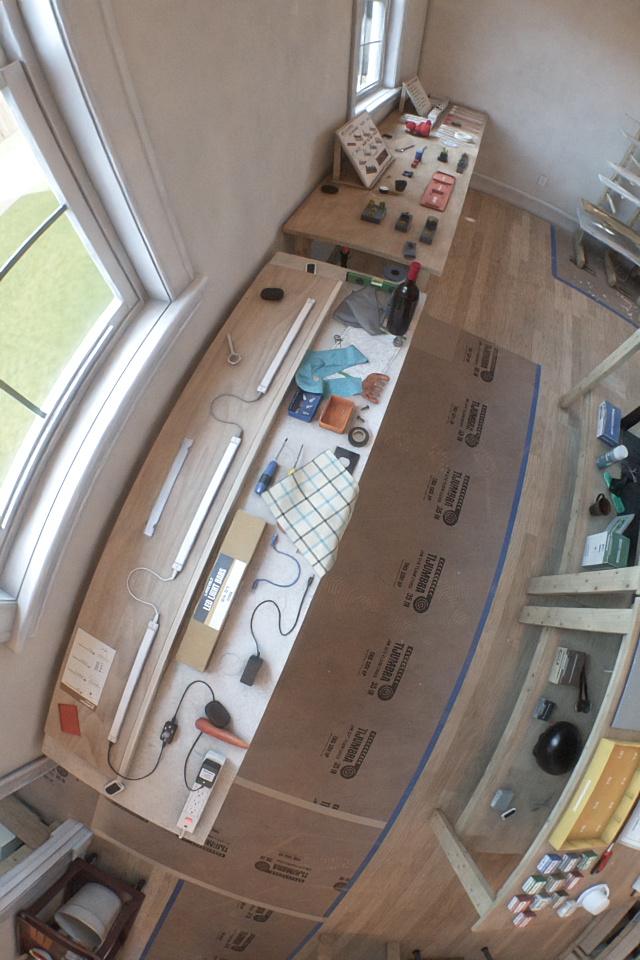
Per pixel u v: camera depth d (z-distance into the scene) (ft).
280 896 4.238
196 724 2.768
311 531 3.245
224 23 1.114
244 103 2.041
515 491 6.066
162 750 2.769
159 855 4.428
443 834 4.042
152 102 1.343
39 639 2.642
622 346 4.512
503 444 6.280
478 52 3.896
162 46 0.992
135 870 4.274
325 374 3.657
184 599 3.032
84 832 4.315
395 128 4.993
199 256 2.903
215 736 2.749
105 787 2.623
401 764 4.985
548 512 5.972
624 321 7.222
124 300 2.631
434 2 2.713
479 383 6.582
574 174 6.169
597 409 5.481
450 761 4.968
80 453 2.525
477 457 6.217
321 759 5.032
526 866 2.181
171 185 2.054
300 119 2.917
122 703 2.754
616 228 5.961
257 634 3.083
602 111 3.750
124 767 2.629
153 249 2.266
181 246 2.508
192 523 3.148
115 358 2.726
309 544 3.254
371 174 4.203
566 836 2.083
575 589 4.299
